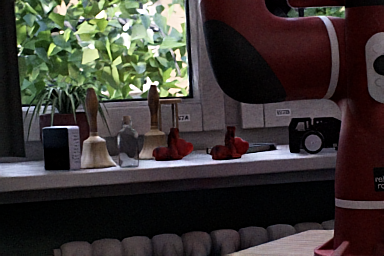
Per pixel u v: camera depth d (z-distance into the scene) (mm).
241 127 2496
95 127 2117
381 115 1635
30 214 2157
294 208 2299
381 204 1628
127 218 2208
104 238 2197
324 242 1840
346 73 1689
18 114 2004
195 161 2157
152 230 2222
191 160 2188
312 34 1688
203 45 2461
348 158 1656
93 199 2188
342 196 1664
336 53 1686
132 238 2115
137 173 2067
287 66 1671
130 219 2209
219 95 2475
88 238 2189
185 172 2091
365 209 1636
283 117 2516
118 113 2417
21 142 1996
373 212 1631
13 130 2045
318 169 2163
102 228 2195
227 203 2261
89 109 2111
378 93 1637
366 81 1644
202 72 2463
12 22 1987
